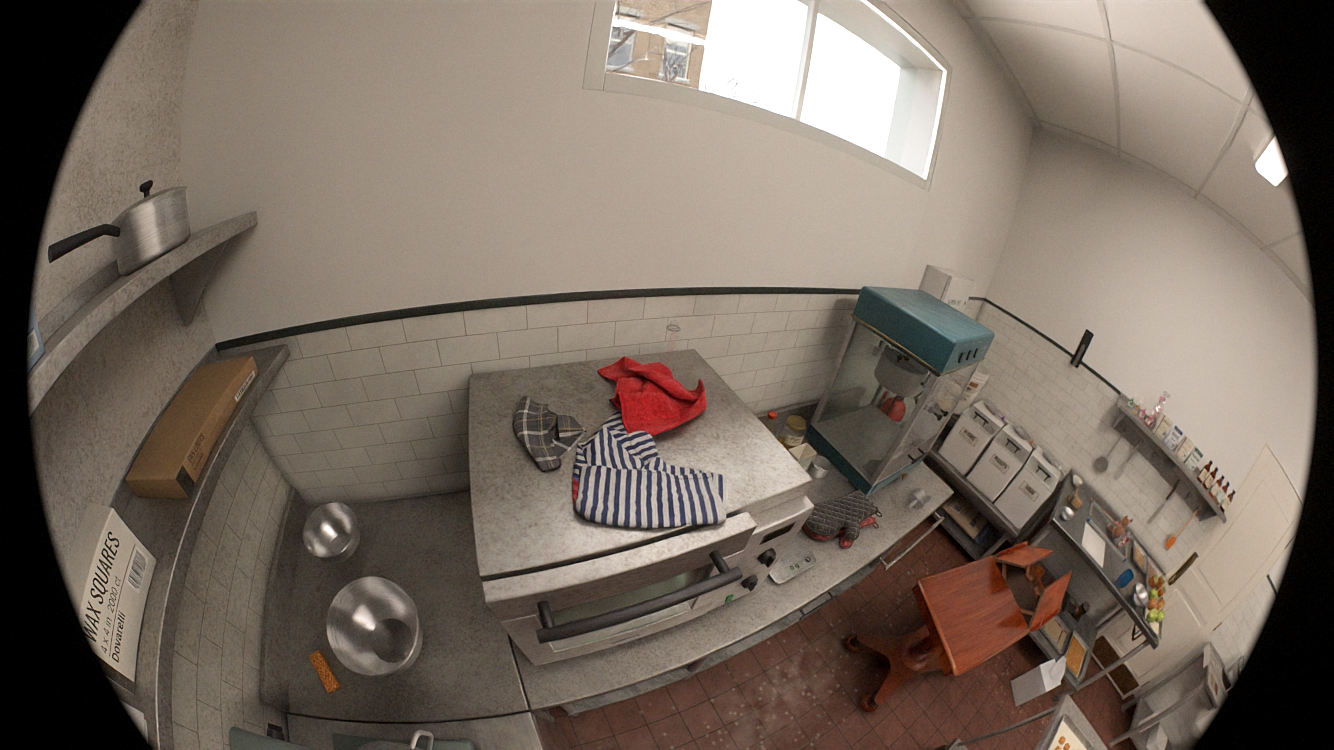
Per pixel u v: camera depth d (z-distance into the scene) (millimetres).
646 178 773
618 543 500
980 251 1660
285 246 465
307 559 629
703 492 598
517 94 557
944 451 2064
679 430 736
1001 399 1979
